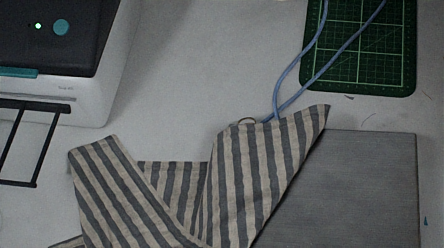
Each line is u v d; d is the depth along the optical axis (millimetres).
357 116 1002
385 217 860
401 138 922
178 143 990
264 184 878
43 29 938
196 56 1076
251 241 843
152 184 954
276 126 933
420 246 839
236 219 856
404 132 984
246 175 892
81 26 933
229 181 892
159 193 946
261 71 1054
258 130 934
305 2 1128
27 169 977
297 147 900
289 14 1115
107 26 962
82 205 922
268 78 1047
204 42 1090
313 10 1113
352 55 1060
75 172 952
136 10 1081
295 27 1100
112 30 993
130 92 1043
